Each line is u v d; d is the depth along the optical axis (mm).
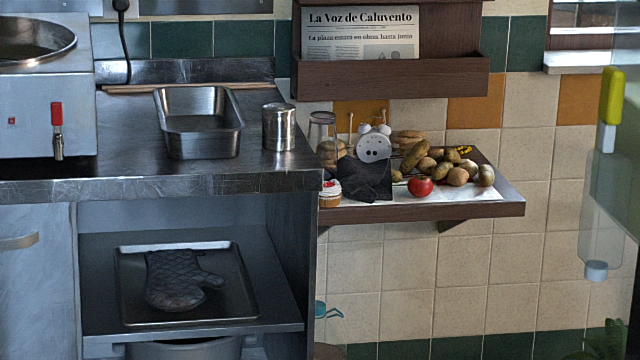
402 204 2892
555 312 3536
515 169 3355
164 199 3176
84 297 2827
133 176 2476
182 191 2505
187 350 2785
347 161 2990
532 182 3379
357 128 3229
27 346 2581
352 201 2899
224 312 2775
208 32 3067
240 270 2968
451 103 3254
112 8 2992
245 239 3157
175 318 2741
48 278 2537
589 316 3562
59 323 2576
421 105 3240
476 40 3187
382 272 3389
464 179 2991
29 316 2558
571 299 3531
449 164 3027
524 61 3251
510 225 3412
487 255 3431
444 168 2990
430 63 3091
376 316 3432
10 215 2476
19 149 2453
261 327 2726
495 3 3183
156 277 2861
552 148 3355
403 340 3475
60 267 2534
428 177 2928
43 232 2501
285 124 2615
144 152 2604
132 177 2475
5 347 2572
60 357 2604
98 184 2467
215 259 3035
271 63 3104
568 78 3291
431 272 3417
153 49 3056
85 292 2851
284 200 2948
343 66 3051
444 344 3504
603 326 3585
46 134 2453
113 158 2565
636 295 1420
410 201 2910
